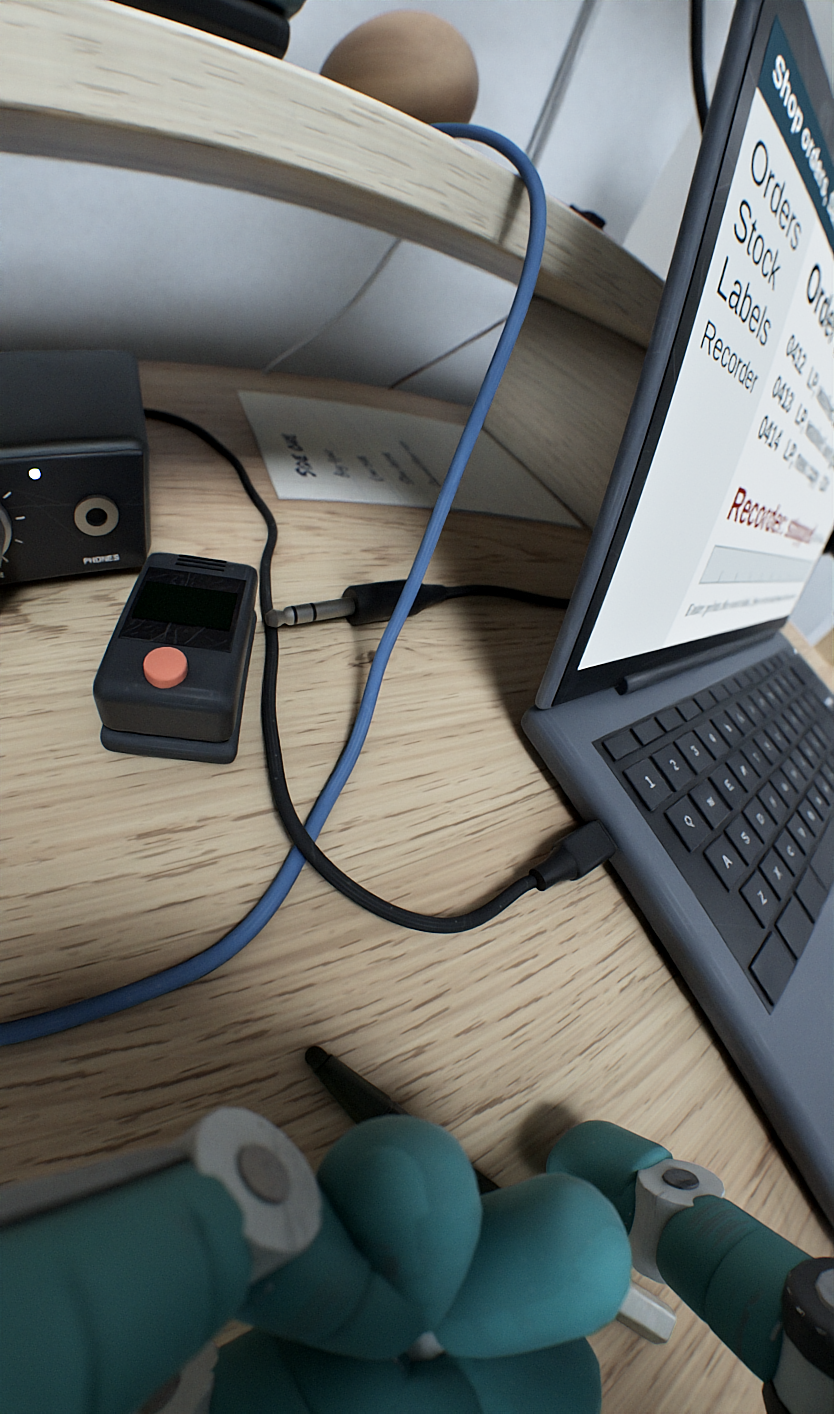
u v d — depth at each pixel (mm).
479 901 118
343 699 143
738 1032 102
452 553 220
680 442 108
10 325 222
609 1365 51
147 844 97
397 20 72
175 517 169
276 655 140
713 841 140
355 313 340
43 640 116
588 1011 107
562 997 108
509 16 167
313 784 123
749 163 63
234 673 105
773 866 143
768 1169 87
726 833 145
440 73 82
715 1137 91
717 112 54
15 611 117
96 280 230
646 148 269
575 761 142
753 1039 100
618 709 165
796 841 158
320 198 119
